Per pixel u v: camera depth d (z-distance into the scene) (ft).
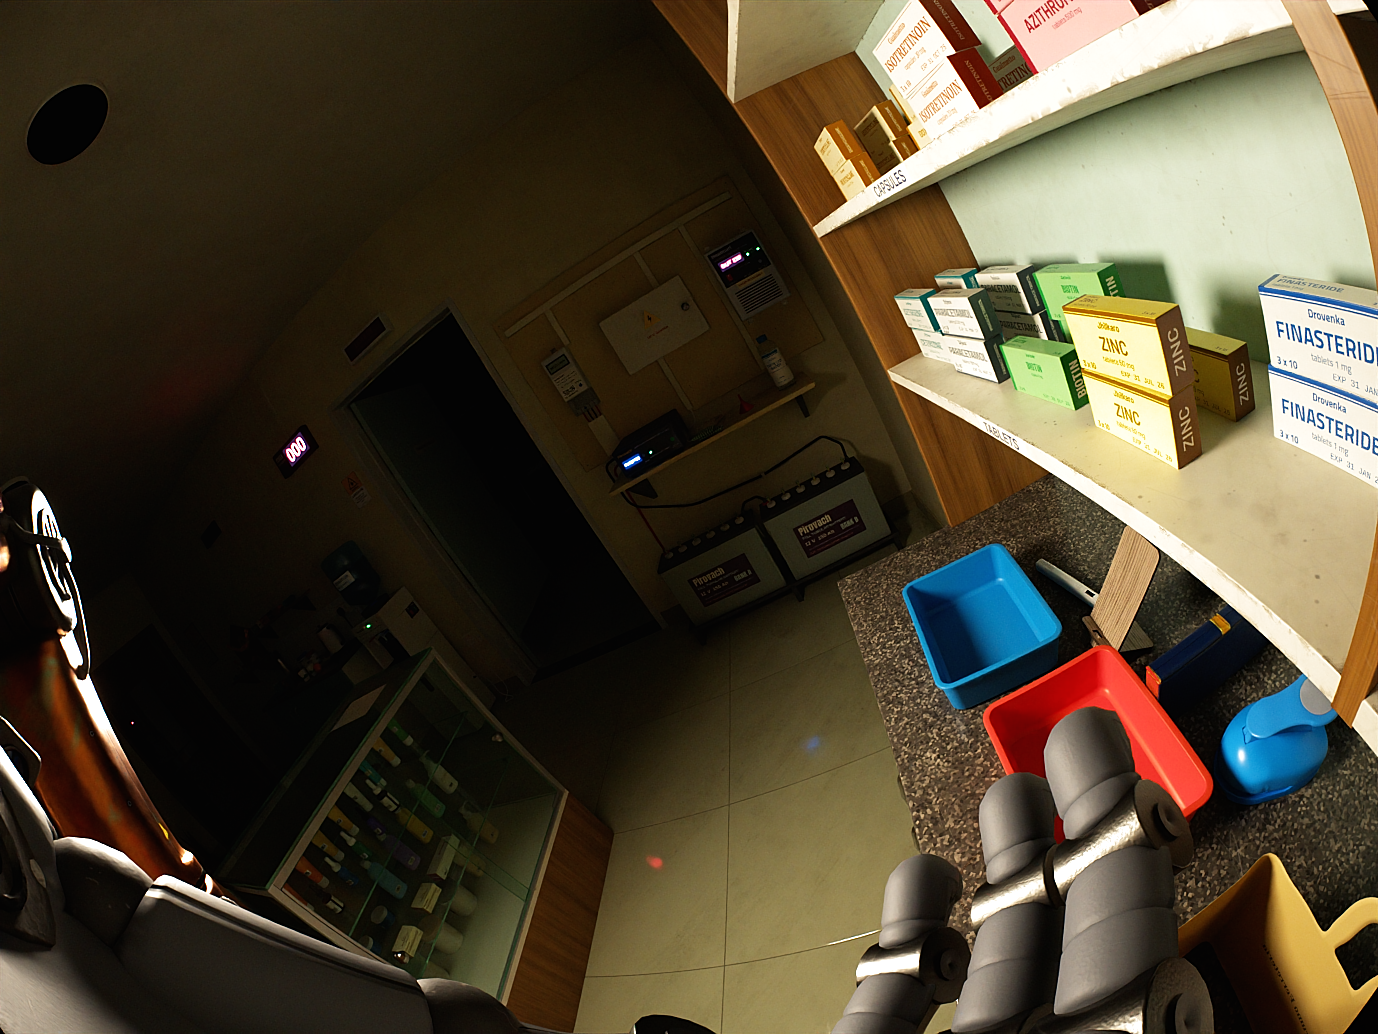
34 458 3.803
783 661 7.112
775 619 8.116
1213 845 0.693
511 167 7.047
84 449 5.045
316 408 8.803
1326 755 0.542
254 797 13.191
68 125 1.236
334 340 8.280
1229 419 0.739
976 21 1.045
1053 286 1.274
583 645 11.023
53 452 4.222
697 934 3.962
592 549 16.791
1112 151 0.931
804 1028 2.650
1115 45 0.284
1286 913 0.247
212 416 8.783
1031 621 1.846
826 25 1.498
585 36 5.421
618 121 6.692
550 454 8.738
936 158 0.869
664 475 8.733
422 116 5.281
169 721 14.029
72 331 3.173
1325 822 0.418
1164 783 0.955
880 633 2.406
